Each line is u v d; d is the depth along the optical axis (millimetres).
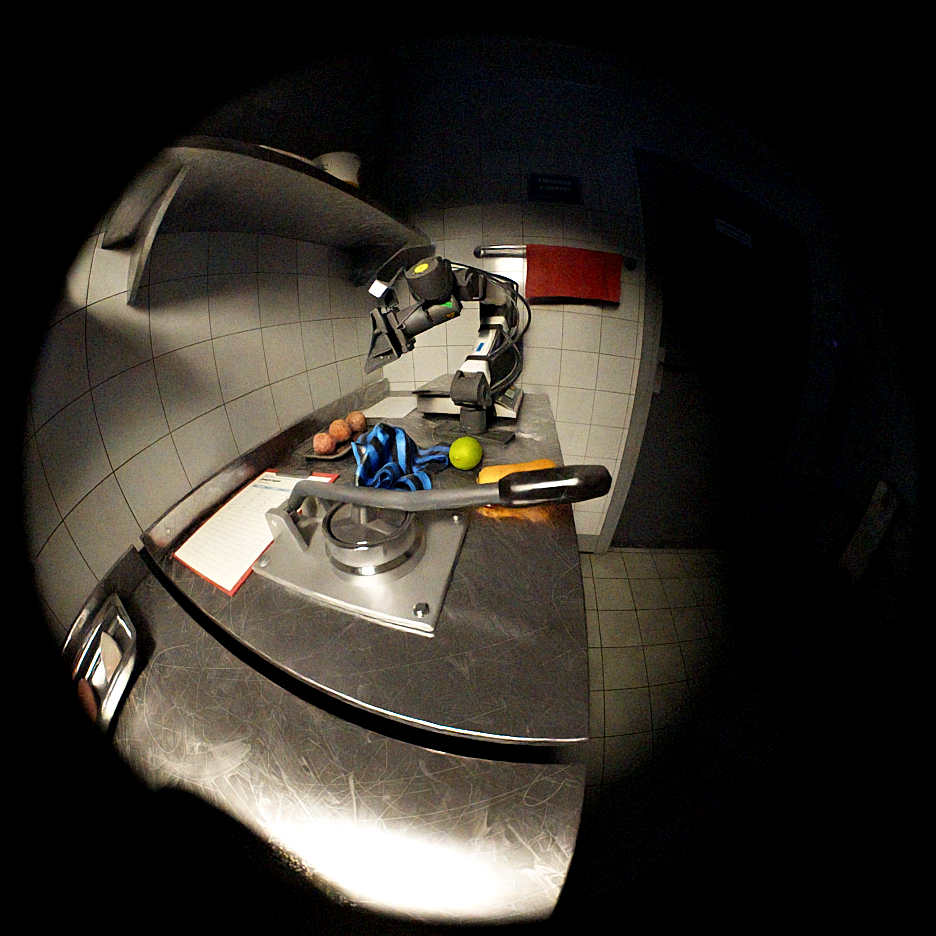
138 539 234
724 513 1252
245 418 509
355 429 716
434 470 529
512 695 190
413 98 358
